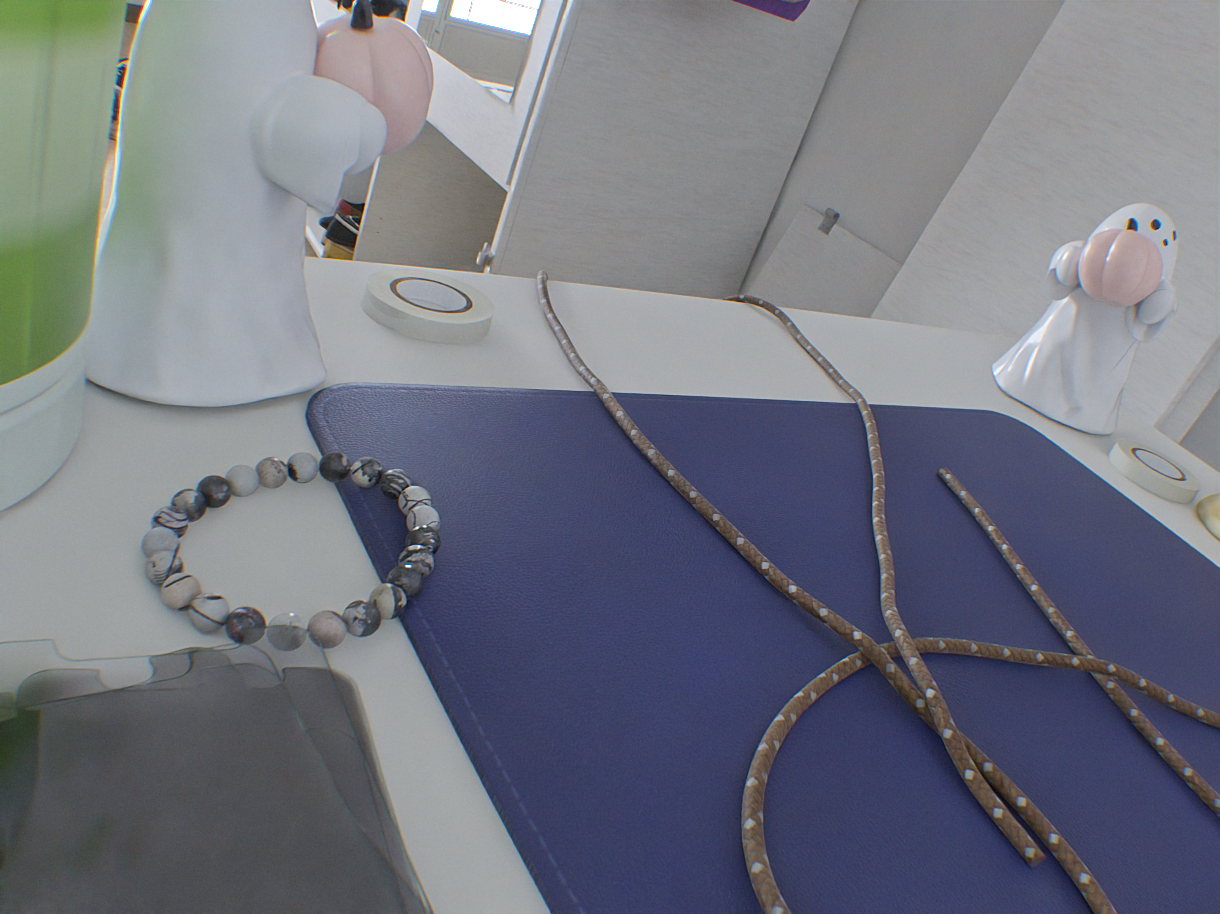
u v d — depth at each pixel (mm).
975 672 264
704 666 230
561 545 255
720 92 1503
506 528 254
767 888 170
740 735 213
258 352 262
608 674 217
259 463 234
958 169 1384
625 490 290
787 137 1615
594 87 1399
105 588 192
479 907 158
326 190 244
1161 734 265
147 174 233
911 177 1455
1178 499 452
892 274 1466
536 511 266
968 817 211
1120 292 448
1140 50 991
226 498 223
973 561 322
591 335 394
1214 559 405
